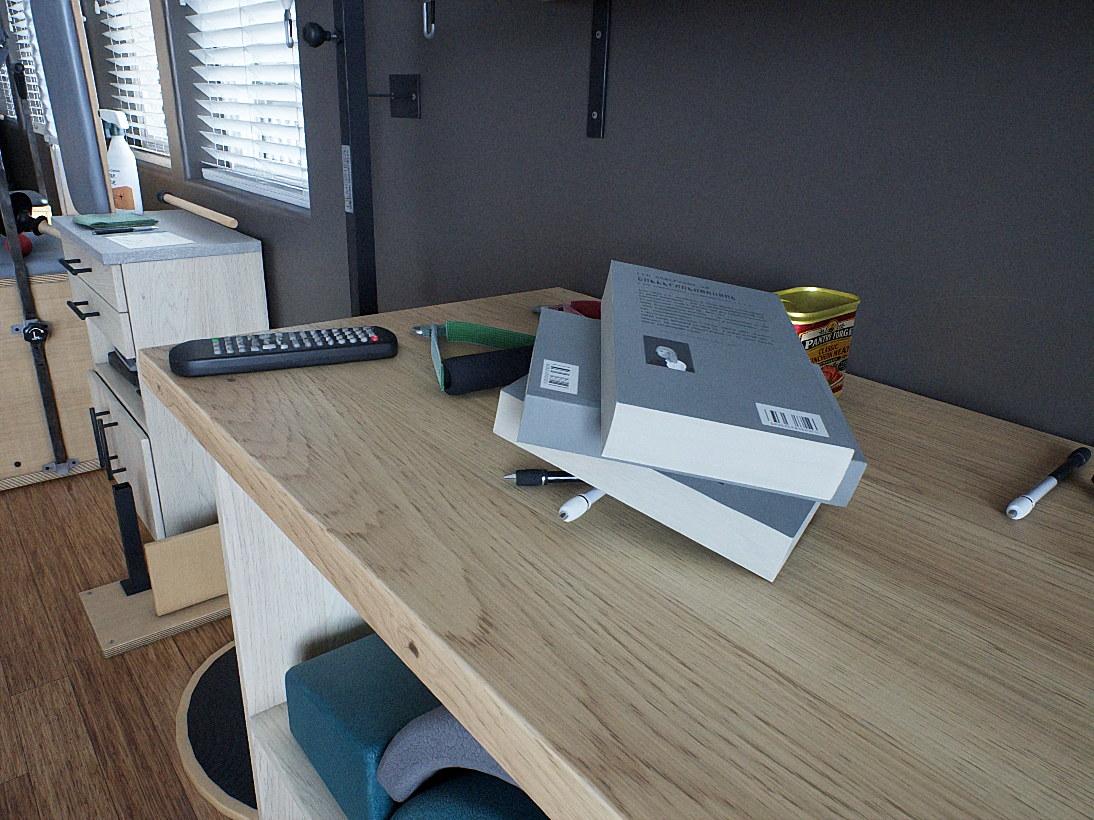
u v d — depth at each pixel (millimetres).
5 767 1378
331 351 697
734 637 361
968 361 657
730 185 806
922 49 634
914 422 616
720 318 454
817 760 294
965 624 375
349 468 511
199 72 2182
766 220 781
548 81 986
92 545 2049
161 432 1838
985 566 424
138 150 2846
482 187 1142
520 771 317
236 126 2063
